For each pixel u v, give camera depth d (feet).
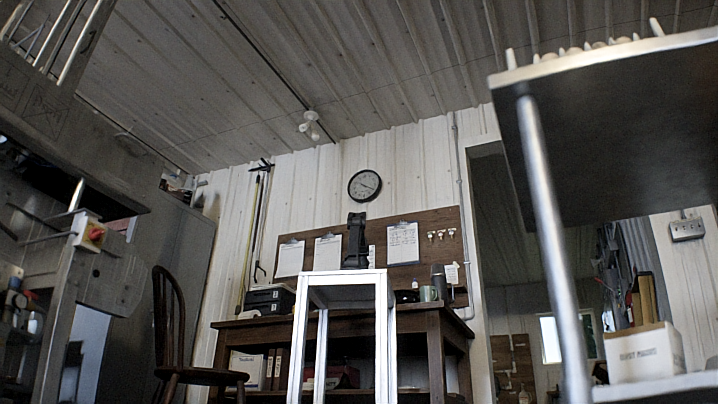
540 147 2.753
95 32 5.037
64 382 8.840
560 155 3.556
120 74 10.214
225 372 6.091
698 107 2.939
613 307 13.603
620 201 4.197
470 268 9.134
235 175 13.429
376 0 8.379
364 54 9.553
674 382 1.937
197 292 11.477
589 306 21.062
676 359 2.699
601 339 20.224
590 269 20.682
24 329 8.191
